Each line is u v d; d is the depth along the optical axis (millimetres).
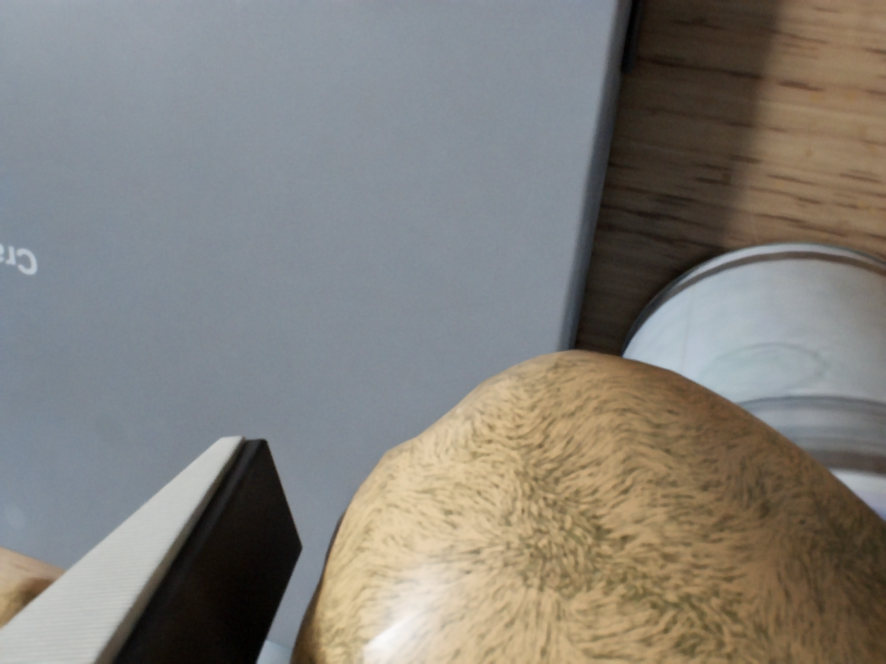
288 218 197
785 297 152
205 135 196
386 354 202
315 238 197
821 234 182
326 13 176
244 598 60
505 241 182
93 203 214
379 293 197
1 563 321
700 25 175
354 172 187
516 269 183
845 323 138
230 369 219
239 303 211
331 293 201
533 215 177
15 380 247
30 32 201
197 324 218
